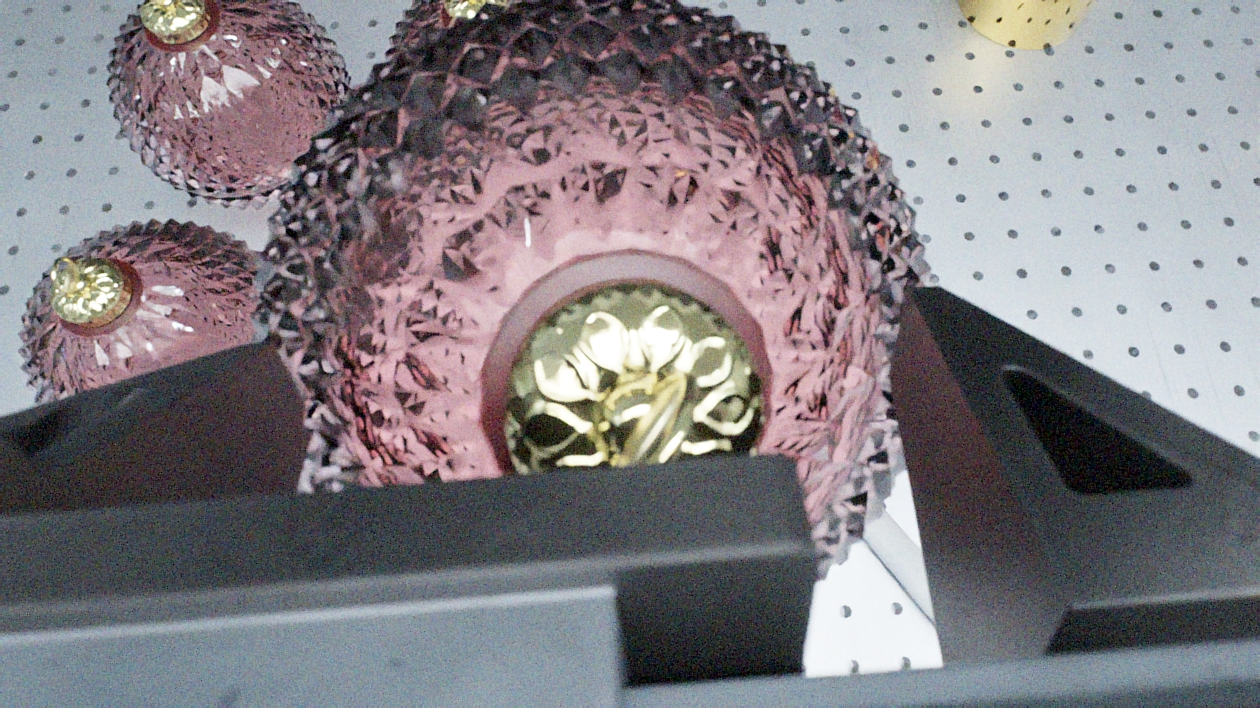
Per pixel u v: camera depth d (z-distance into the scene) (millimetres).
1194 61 507
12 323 456
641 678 55
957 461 90
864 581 405
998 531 81
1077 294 455
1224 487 76
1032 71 506
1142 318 450
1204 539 72
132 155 493
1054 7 476
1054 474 78
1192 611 69
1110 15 520
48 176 488
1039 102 498
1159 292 455
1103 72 505
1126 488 84
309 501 50
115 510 51
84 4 532
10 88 510
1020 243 466
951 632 97
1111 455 84
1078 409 85
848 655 393
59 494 64
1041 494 76
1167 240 466
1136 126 492
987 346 93
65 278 317
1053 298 454
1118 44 512
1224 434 427
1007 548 79
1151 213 472
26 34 524
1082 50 511
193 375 90
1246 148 490
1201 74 504
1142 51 510
